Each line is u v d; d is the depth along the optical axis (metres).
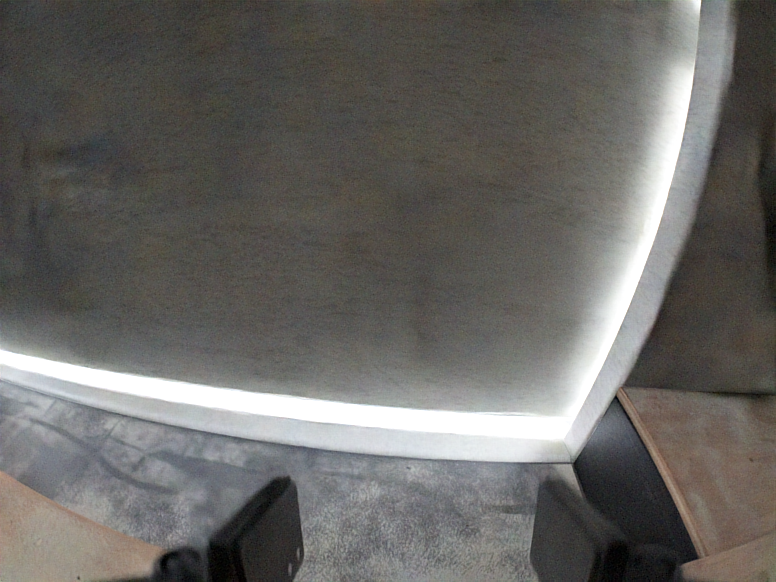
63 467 0.315
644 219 0.297
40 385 0.423
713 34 0.141
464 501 0.370
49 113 0.218
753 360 0.315
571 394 0.441
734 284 0.260
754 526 0.182
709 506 0.208
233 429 0.426
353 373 0.432
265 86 0.243
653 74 0.209
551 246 0.325
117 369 0.453
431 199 0.306
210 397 1.110
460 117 0.260
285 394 0.459
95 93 0.220
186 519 0.309
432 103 0.254
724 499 0.211
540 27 0.203
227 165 0.286
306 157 0.284
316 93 0.249
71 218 0.304
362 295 0.368
